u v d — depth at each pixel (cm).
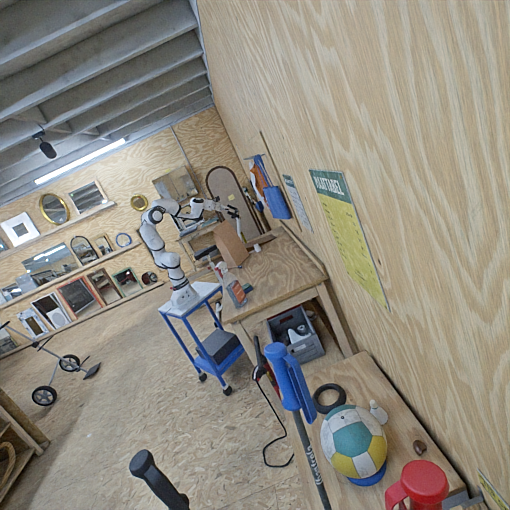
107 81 265.8
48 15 153.8
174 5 206.5
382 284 80.9
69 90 264.8
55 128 293.4
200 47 265.8
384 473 94.5
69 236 537.3
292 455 163.0
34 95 213.2
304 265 180.6
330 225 105.0
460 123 32.1
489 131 29.2
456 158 34.9
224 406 220.6
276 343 63.1
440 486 34.3
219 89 292.0
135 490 188.3
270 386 179.1
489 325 43.1
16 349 579.6
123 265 562.7
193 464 187.4
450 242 43.2
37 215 521.5
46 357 484.4
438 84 32.6
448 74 30.8
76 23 155.9
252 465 170.3
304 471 105.4
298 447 114.2
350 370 136.6
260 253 235.3
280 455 168.6
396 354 99.2
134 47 211.1
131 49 211.3
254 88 128.3
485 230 35.5
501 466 60.2
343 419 93.1
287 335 229.3
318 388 132.1
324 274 158.4
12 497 229.2
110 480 203.8
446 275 48.2
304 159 101.0
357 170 63.3
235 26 111.1
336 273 136.6
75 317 582.3
